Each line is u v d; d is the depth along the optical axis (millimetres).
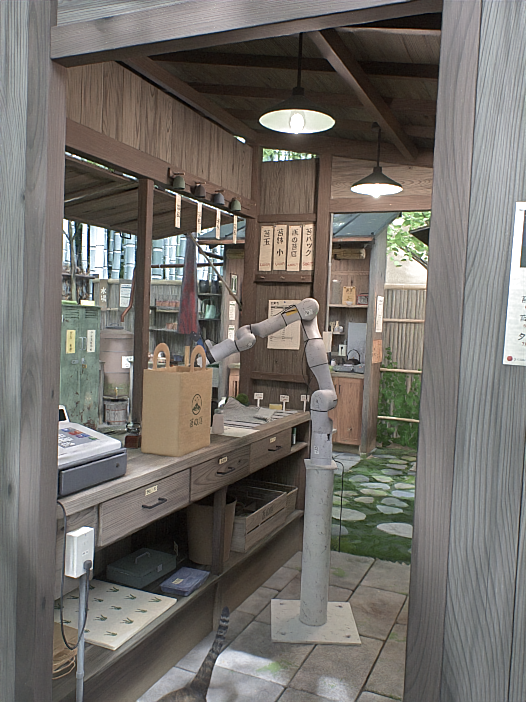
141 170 2722
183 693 1888
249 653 2584
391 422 6892
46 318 1615
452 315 1196
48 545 1674
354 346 6930
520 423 1159
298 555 3672
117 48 1490
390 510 4616
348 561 3612
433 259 1207
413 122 3092
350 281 6946
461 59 1174
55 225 1624
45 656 1690
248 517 3015
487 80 1162
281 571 3430
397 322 6849
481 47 1164
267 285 3858
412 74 2329
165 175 2894
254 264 3841
